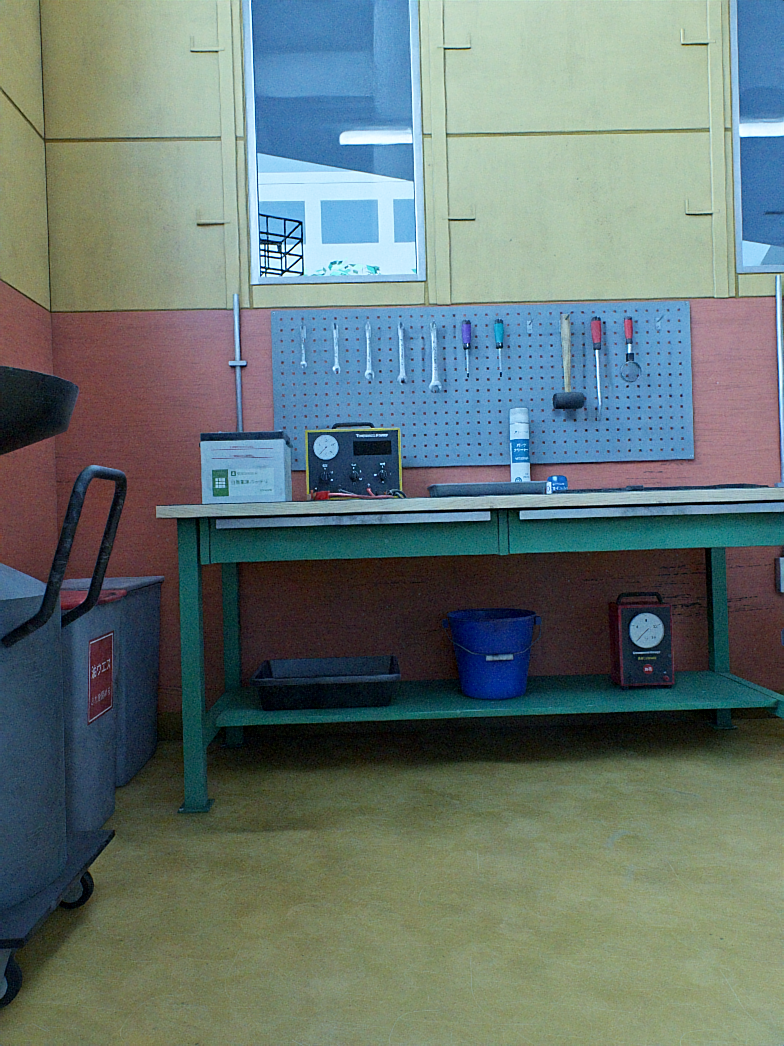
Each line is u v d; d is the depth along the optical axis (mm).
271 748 2491
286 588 2635
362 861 1642
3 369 1203
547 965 1245
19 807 1248
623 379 2626
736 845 1671
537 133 2677
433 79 2653
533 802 1952
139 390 2626
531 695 2316
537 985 1193
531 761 2279
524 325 2650
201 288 2636
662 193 2682
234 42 2645
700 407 2679
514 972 1228
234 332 2619
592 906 1427
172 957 1302
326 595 2639
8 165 2350
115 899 1511
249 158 2654
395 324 2638
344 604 2641
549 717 2656
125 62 2634
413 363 2639
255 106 2690
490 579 2655
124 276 2629
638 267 2678
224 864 1649
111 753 1935
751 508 1976
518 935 1336
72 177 2627
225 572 2529
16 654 1250
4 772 1227
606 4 2681
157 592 2472
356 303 2651
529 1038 1074
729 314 2684
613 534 2000
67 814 1719
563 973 1222
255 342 2638
